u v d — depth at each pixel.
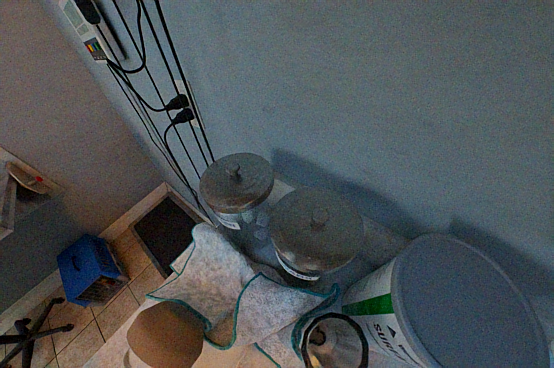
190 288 0.268
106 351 0.219
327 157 0.233
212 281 0.290
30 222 0.808
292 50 0.156
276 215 0.194
